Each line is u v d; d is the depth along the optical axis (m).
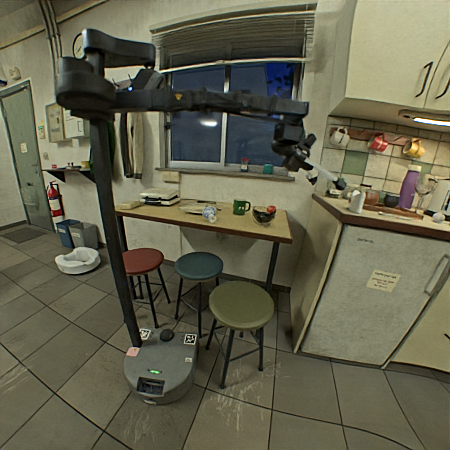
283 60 0.902
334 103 0.859
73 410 0.587
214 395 0.737
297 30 0.818
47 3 1.241
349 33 0.613
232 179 1.316
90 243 1.890
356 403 0.672
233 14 0.876
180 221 0.879
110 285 1.422
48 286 1.297
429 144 0.842
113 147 1.520
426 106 0.596
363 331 0.772
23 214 2.544
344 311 0.770
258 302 0.748
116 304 1.230
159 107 0.402
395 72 0.594
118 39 0.391
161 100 0.394
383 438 0.547
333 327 0.815
